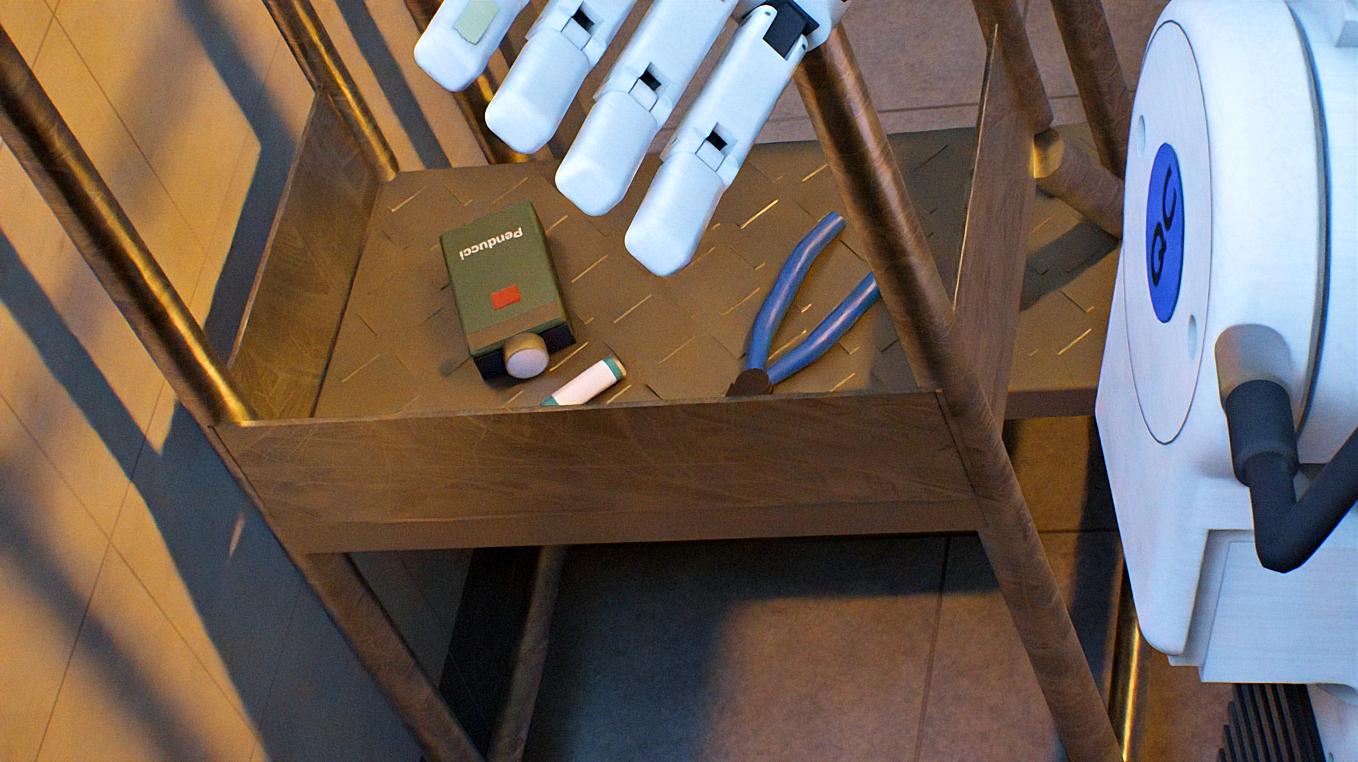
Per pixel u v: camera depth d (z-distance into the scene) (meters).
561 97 0.678
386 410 1.808
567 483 1.699
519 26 2.279
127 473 1.747
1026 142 1.776
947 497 1.650
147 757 1.750
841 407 1.604
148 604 1.760
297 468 1.731
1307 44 0.511
